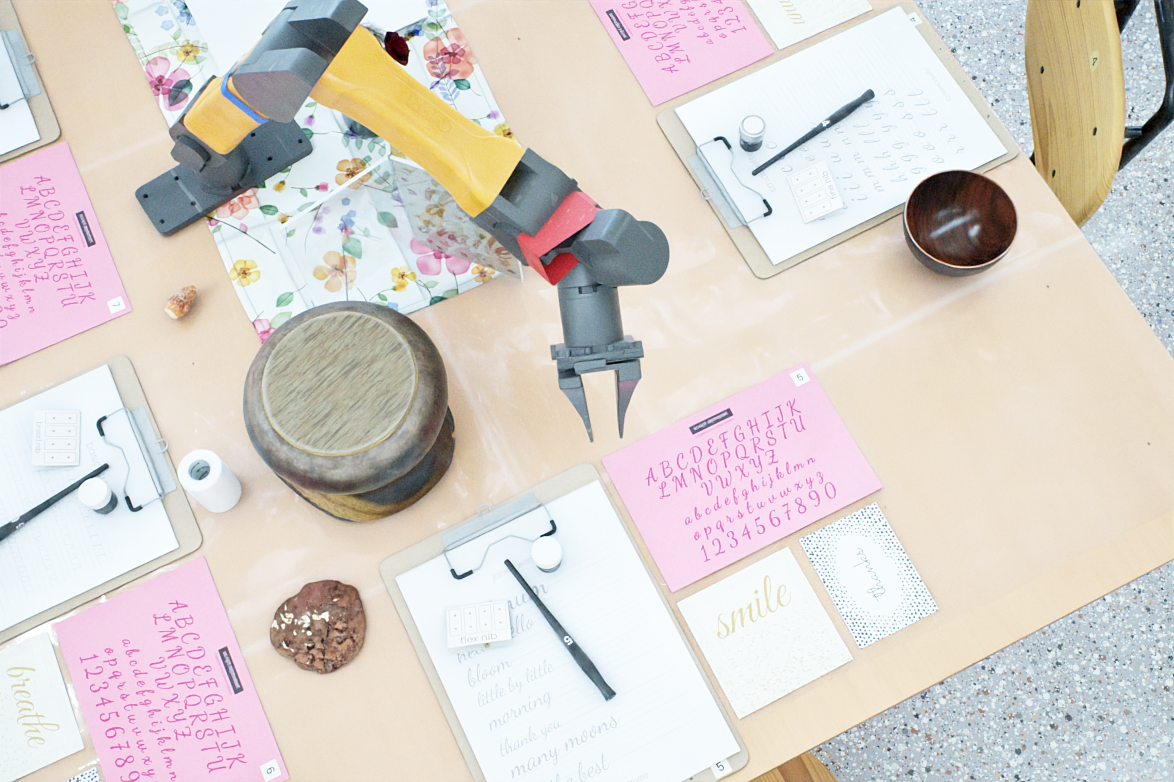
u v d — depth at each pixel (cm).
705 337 145.0
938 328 144.6
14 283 149.7
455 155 116.7
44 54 161.5
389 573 135.8
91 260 150.6
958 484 138.0
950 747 201.8
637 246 117.6
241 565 136.9
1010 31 250.0
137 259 150.6
